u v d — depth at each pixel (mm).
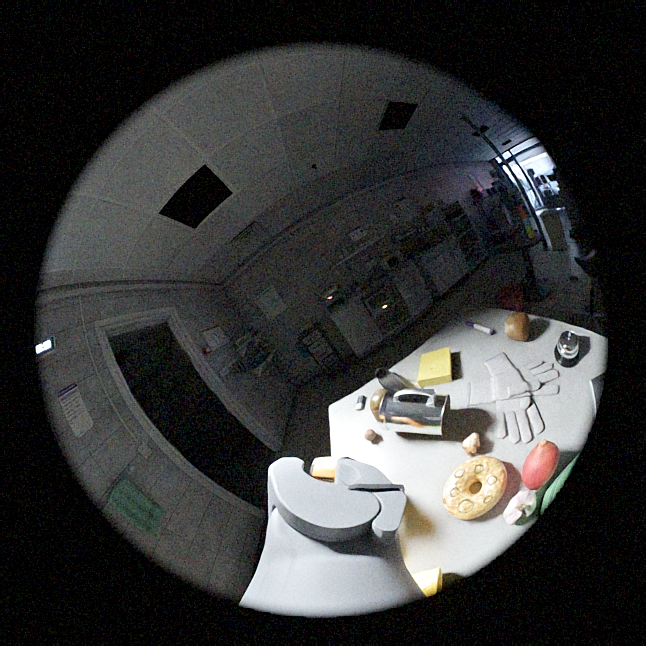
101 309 462
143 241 709
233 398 1571
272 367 2835
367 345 2469
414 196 2341
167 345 2901
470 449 151
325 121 651
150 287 1096
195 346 1473
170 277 1443
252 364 2211
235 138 514
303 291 2779
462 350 385
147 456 398
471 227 1974
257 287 2763
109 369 436
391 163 1758
